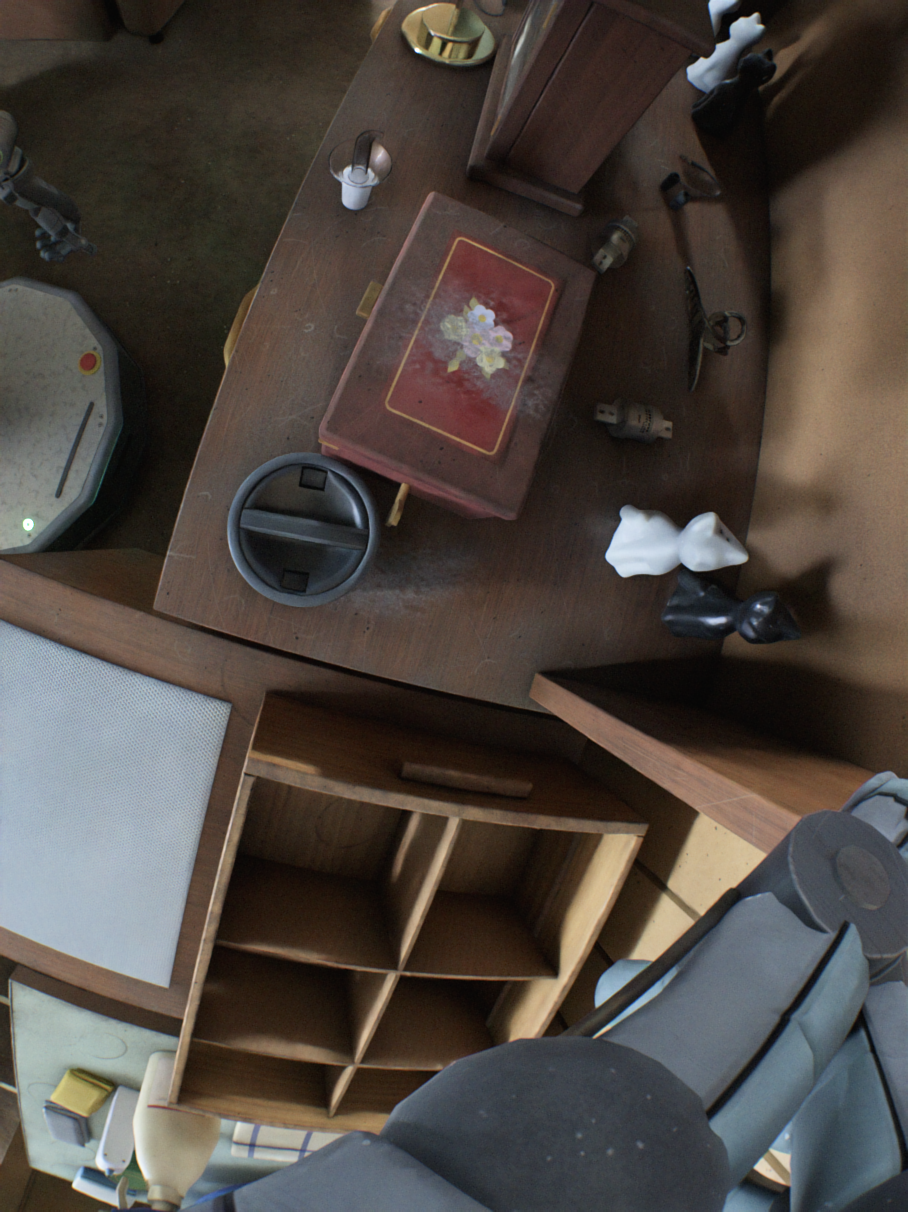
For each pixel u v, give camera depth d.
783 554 0.344
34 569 0.440
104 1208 0.654
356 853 0.449
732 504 0.392
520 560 0.365
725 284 0.404
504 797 0.348
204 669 0.448
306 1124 0.292
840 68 0.296
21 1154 0.722
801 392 0.356
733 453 0.395
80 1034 0.399
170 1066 0.386
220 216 1.201
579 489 0.373
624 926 0.373
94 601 0.438
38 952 0.403
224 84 1.215
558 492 0.371
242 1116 0.285
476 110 0.379
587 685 0.355
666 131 0.407
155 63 1.190
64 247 0.737
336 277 0.357
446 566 0.358
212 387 1.183
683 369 0.391
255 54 1.231
